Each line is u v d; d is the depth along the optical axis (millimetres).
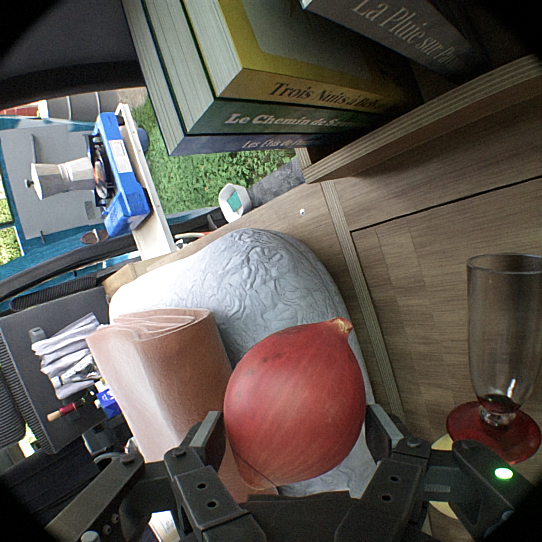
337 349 141
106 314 1225
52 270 1040
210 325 259
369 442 138
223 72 105
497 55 164
